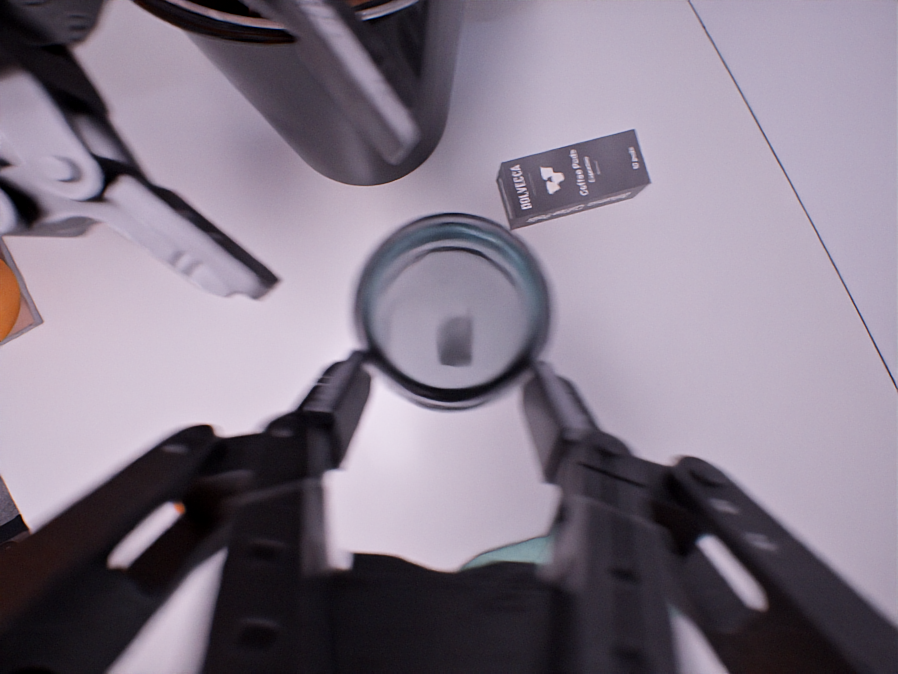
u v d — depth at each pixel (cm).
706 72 42.3
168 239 7.2
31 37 6.3
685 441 41.4
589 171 37.8
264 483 5.1
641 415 41.3
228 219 40.5
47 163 5.9
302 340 40.5
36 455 39.4
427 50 24.6
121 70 40.5
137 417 39.8
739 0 37.9
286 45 18.5
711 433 41.5
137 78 40.6
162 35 40.7
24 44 5.8
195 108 40.7
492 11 41.8
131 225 7.2
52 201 6.6
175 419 39.9
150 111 40.5
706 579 6.0
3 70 5.4
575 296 41.4
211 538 6.1
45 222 6.6
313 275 40.6
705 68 42.4
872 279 39.3
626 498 5.4
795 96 37.7
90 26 6.8
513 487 40.8
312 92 24.1
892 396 42.2
